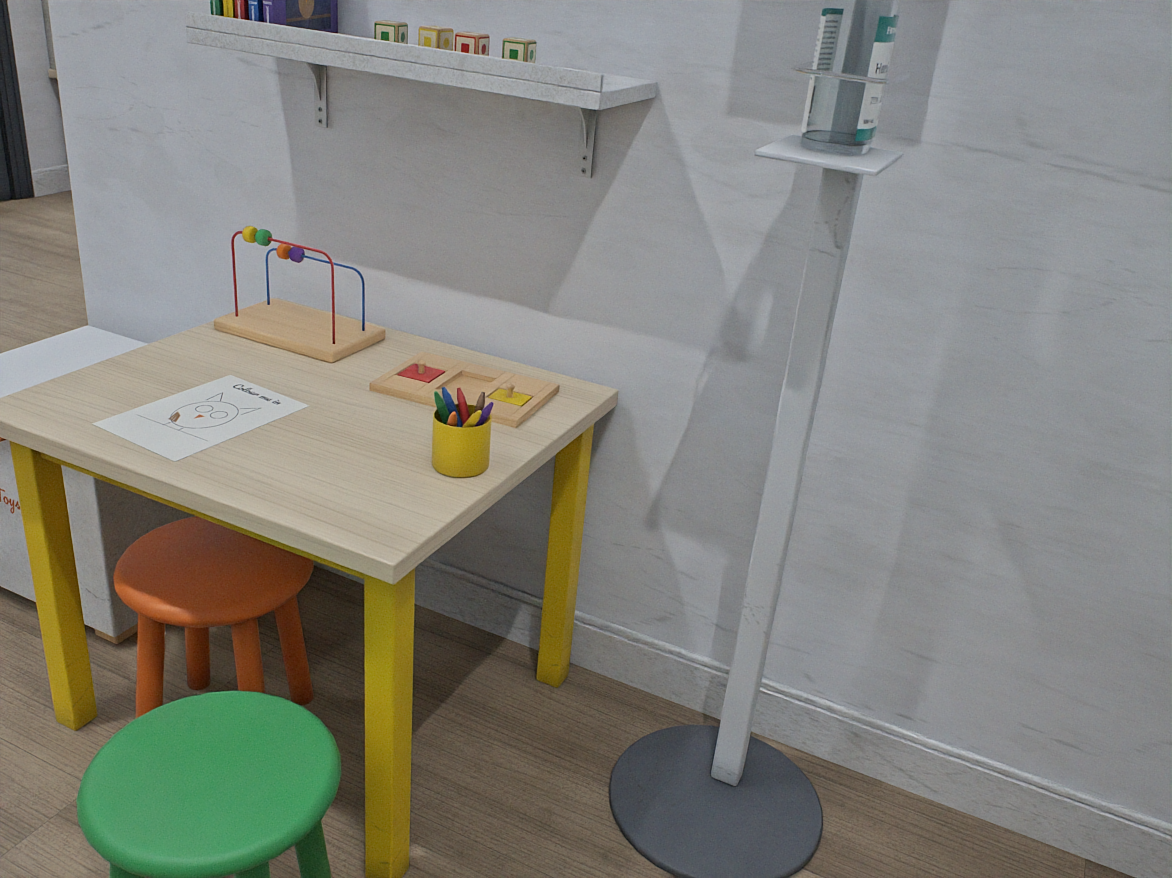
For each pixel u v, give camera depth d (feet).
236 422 4.249
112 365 4.652
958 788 4.881
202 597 4.321
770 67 4.136
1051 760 4.676
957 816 4.889
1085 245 3.870
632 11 4.297
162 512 5.436
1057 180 3.834
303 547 3.585
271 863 4.312
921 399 4.348
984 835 4.796
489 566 5.736
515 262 4.970
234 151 5.477
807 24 4.019
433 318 5.299
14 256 10.918
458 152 4.892
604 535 5.317
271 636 5.644
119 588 4.364
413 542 3.556
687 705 5.413
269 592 4.393
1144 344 3.903
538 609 5.626
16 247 11.189
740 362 4.646
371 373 4.824
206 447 4.034
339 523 3.624
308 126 5.213
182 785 3.401
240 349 4.945
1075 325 3.984
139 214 5.944
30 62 12.547
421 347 5.169
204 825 3.263
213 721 3.677
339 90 5.057
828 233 3.761
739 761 4.808
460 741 5.049
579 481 4.944
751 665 4.585
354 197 5.245
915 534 4.574
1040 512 4.299
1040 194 3.875
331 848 4.408
